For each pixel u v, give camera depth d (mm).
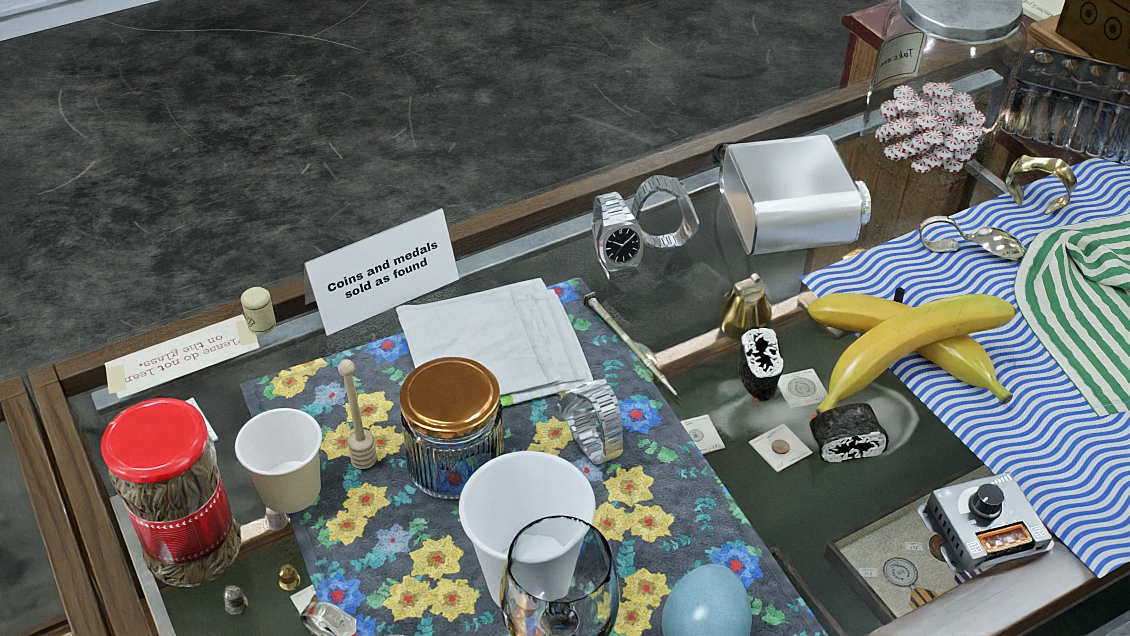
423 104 2859
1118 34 1429
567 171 2687
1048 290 1084
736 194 1148
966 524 900
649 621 860
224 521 858
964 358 1004
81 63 2970
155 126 2794
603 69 2963
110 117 2817
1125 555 903
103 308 2383
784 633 854
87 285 2428
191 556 849
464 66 2969
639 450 966
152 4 3159
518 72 2952
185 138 2763
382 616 861
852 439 947
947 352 1012
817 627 857
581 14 3136
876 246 1140
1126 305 1085
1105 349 1048
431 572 887
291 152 2730
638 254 1081
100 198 2615
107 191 2632
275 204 2604
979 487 903
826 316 1050
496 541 880
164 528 822
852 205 1101
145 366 1032
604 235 1063
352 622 828
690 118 2826
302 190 2637
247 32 3069
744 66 2975
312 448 931
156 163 2700
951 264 1123
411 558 895
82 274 2450
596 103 2865
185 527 827
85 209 2590
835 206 1099
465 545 903
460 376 903
